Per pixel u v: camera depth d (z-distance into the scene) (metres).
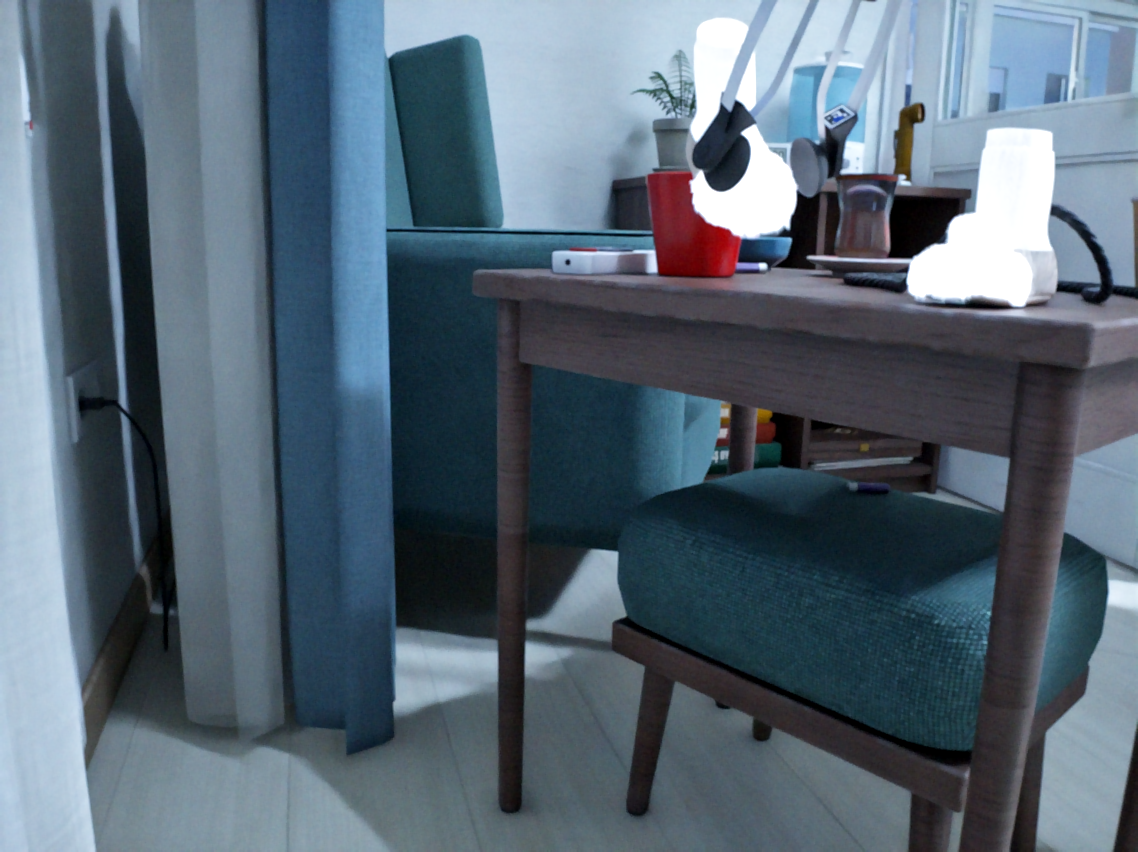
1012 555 0.524
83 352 1.169
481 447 1.303
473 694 1.244
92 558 1.172
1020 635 0.527
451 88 1.863
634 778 0.977
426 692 1.246
